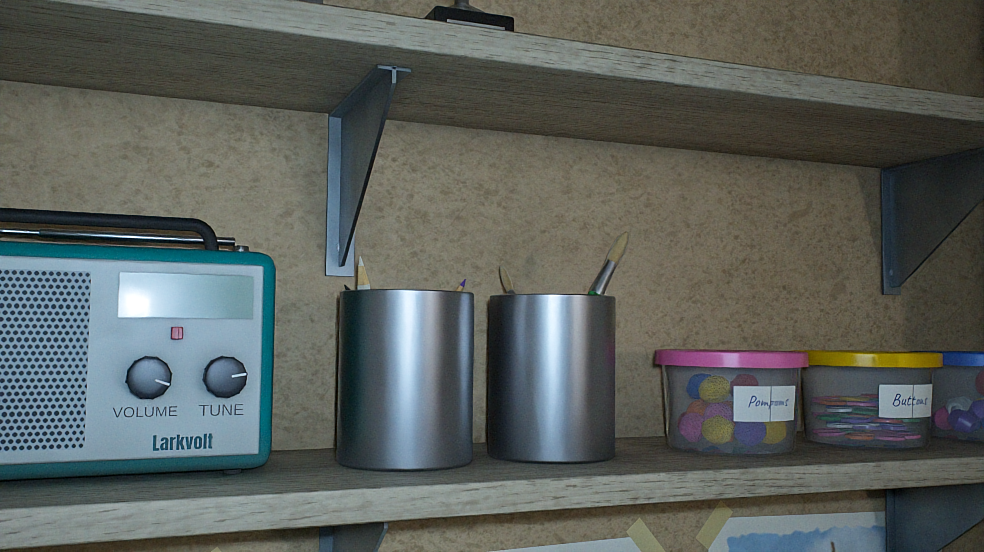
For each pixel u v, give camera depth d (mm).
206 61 625
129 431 580
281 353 748
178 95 716
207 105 736
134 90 703
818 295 956
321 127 770
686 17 912
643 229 882
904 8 1019
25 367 560
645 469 657
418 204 798
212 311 601
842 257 971
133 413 581
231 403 604
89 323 575
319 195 766
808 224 956
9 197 681
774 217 940
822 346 955
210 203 733
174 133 726
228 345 605
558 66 631
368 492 567
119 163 710
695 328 898
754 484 674
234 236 739
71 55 616
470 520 802
